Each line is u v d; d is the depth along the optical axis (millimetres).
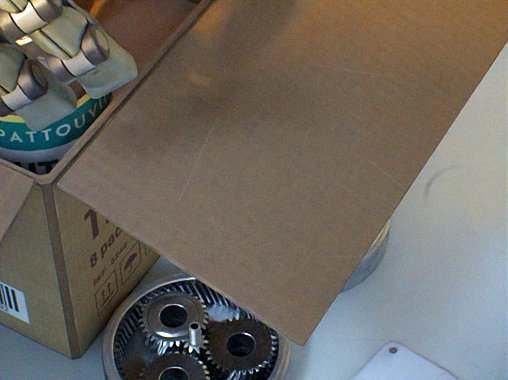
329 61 700
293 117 678
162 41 870
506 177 806
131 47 867
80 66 555
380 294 756
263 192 653
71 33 546
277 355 710
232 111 672
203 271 625
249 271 631
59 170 636
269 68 690
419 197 797
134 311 732
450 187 802
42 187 634
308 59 698
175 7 888
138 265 749
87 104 702
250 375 706
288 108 680
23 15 525
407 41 718
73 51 550
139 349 731
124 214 631
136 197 636
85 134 649
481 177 806
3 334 741
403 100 699
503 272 764
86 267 696
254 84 683
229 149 661
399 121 692
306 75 693
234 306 745
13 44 558
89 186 634
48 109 580
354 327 743
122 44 868
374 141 682
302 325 623
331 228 652
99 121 654
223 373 708
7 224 621
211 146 659
